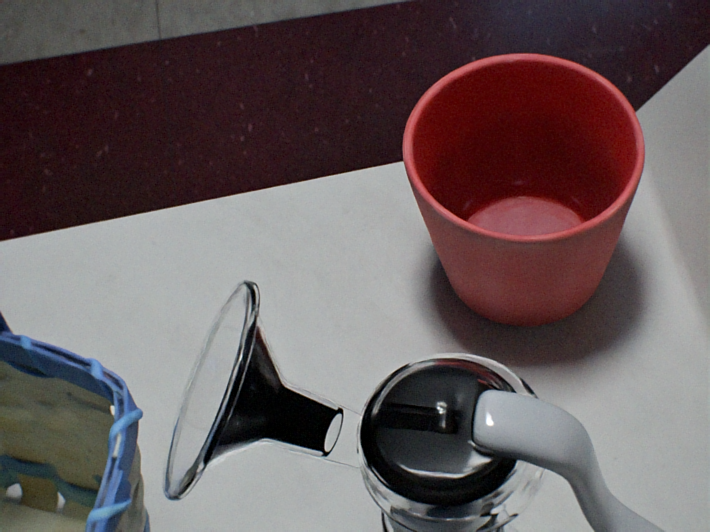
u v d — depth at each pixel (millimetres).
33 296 849
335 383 806
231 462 787
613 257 834
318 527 765
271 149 1964
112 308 841
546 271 754
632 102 1960
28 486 777
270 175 1942
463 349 811
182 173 1954
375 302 830
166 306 839
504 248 735
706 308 807
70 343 831
